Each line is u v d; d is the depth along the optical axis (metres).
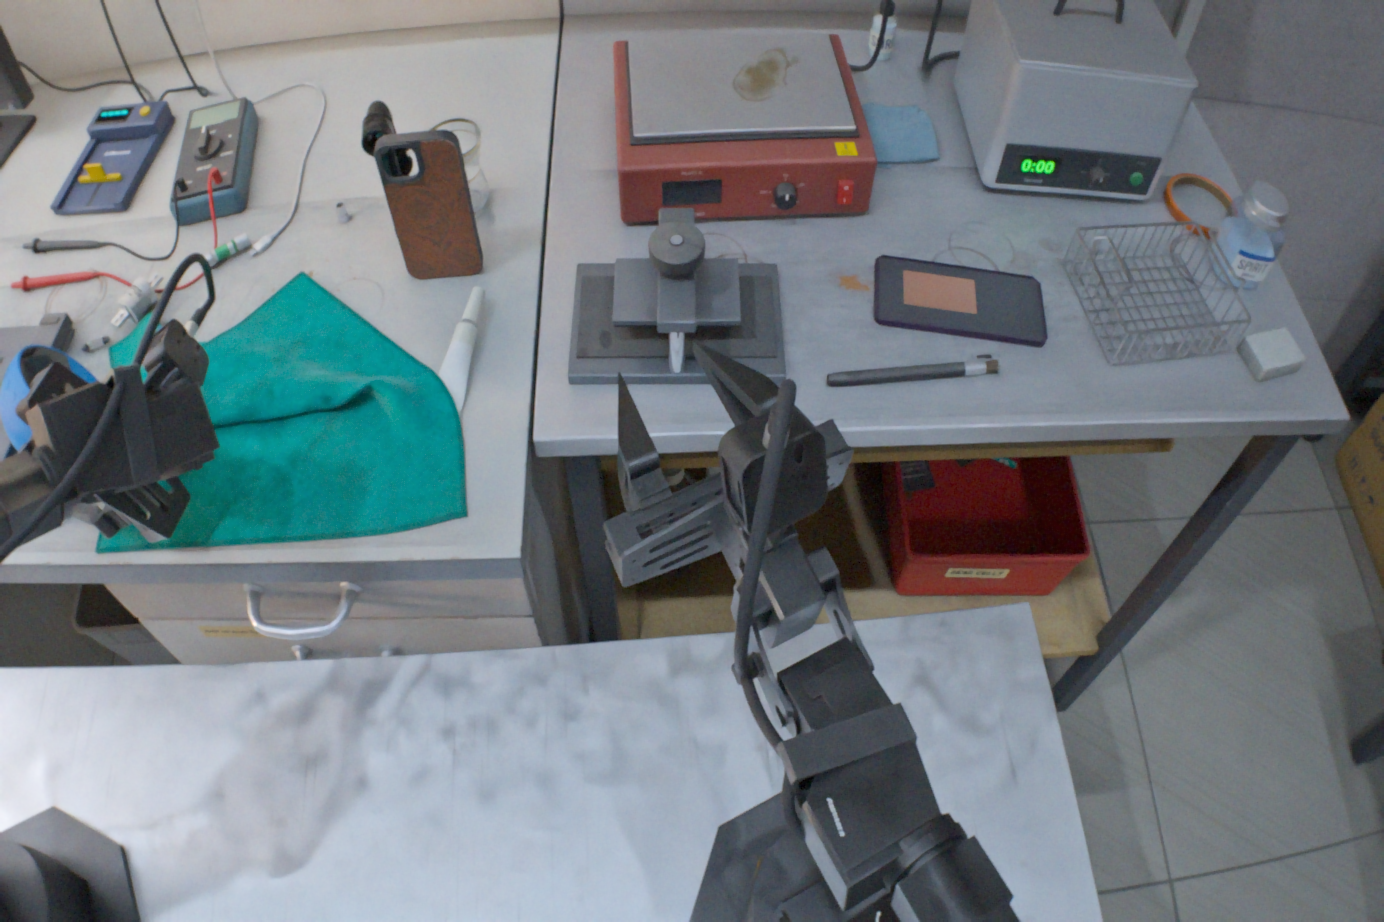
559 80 1.016
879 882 0.422
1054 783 0.741
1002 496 1.384
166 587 0.795
